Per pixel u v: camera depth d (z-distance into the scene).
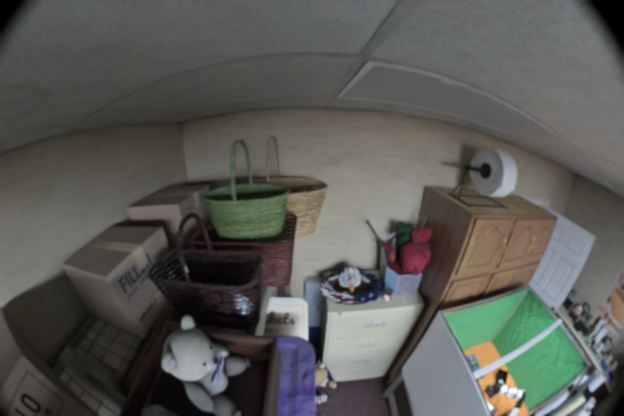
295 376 0.668
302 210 1.010
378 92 0.674
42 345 0.192
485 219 0.886
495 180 0.942
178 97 0.546
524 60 0.119
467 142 1.265
